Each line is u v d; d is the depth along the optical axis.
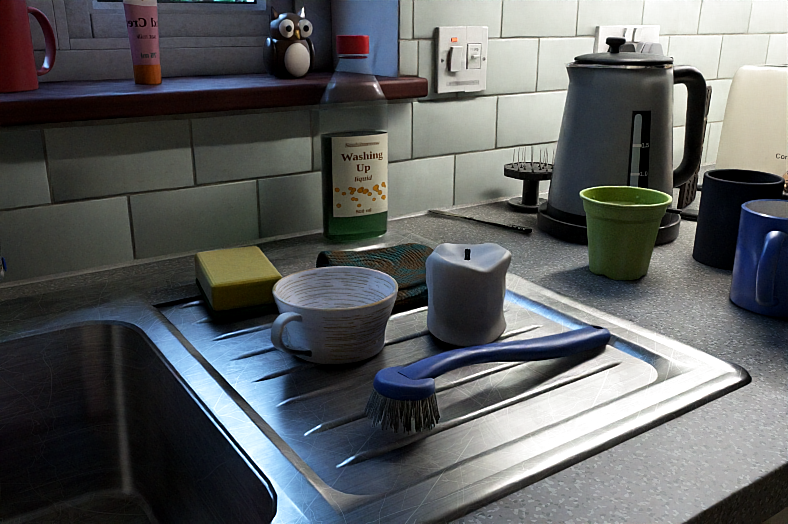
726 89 1.355
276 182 0.890
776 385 0.550
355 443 0.481
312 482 0.430
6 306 0.692
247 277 0.680
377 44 0.975
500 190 1.103
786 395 0.535
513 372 0.578
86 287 0.737
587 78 0.865
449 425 0.499
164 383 0.591
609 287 0.750
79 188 0.765
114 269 0.802
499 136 1.073
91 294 0.722
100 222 0.786
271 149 0.875
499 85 1.047
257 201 0.885
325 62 1.074
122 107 0.741
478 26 0.987
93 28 0.900
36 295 0.715
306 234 0.931
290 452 0.465
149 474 0.667
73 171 0.757
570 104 0.892
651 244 0.760
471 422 0.506
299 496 0.417
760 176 0.825
